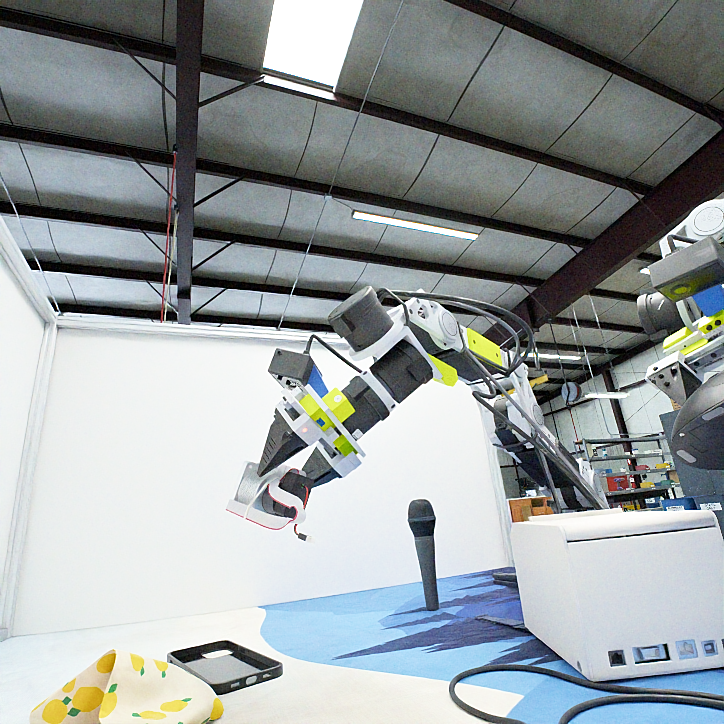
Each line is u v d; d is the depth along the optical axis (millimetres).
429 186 6879
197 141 5669
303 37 4727
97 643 627
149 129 5422
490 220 7746
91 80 4757
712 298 451
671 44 5126
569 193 7360
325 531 950
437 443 1133
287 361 500
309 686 405
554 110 5829
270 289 8769
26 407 796
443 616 635
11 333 713
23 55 4421
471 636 520
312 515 953
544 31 4838
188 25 3632
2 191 5935
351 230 7599
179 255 6293
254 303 9251
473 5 4426
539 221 7967
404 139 6042
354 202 7024
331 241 7822
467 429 1183
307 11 4493
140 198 6373
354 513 988
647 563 366
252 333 1041
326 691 389
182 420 927
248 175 6139
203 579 833
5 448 708
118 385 905
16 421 751
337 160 6237
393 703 351
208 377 980
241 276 8390
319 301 9511
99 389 888
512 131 6115
